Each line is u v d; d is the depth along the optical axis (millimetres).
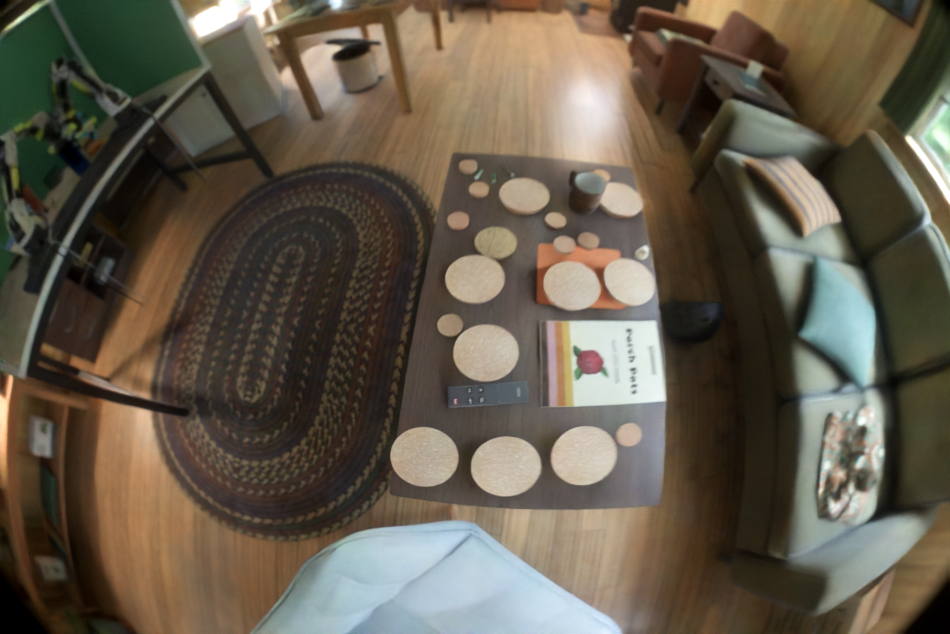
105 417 1004
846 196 824
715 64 1141
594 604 730
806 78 1071
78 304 1023
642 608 696
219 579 726
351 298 1255
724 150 1053
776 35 1157
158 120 770
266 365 1142
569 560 824
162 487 889
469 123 1714
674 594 706
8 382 506
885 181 611
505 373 678
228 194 1581
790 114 991
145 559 691
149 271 1380
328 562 413
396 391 1099
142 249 1459
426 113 1777
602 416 650
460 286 767
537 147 1607
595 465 586
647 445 615
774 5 1019
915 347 482
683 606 671
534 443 633
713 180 1172
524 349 722
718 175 1141
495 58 2117
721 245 1138
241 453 987
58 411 838
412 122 1740
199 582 699
